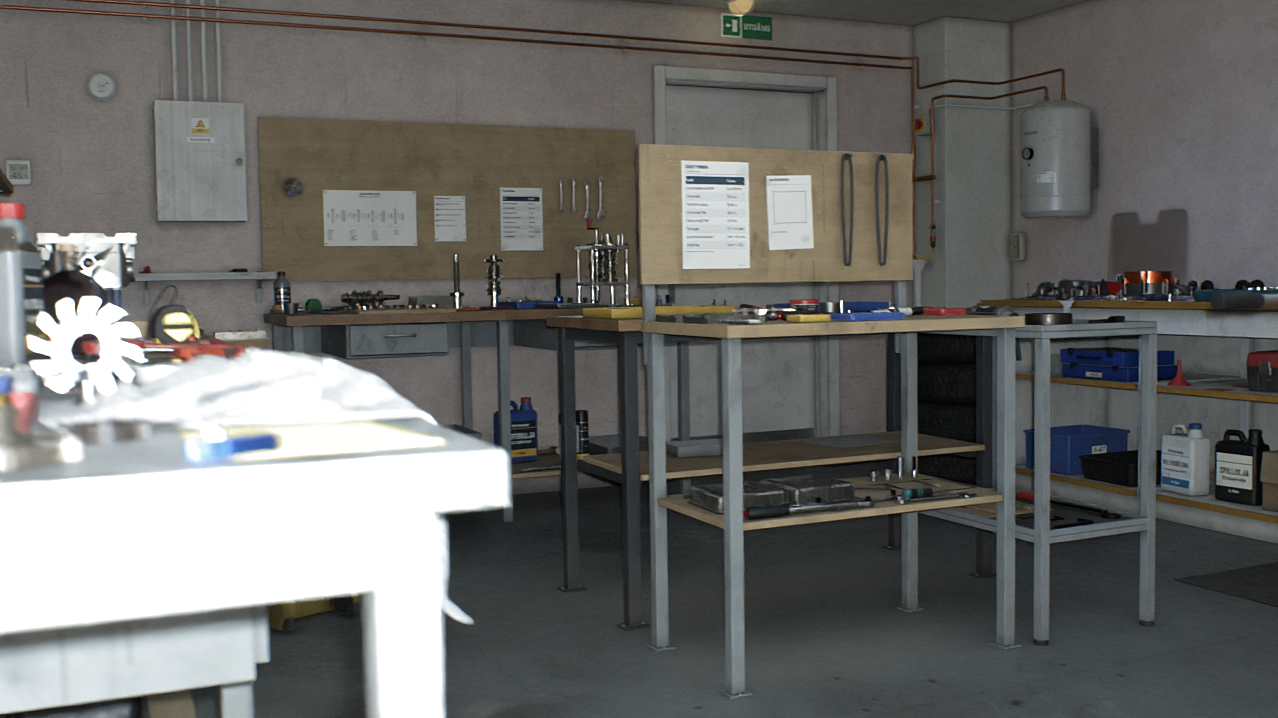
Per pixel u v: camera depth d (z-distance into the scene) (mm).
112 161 5101
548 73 5885
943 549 4543
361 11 5503
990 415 4090
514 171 5817
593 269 5519
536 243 5877
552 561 4457
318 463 718
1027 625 3524
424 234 5650
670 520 5194
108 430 823
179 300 5235
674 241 3364
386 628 758
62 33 4999
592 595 3959
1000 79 6671
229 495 696
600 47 5990
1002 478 3297
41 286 1708
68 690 1303
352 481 725
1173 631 3430
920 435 4342
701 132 6359
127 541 698
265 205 5350
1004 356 3272
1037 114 6033
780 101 6547
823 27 6514
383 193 5562
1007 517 3296
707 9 6223
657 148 3331
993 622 3563
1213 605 3691
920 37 6693
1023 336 3346
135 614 701
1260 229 5299
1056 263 6441
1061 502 3726
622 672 3165
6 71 4920
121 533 673
